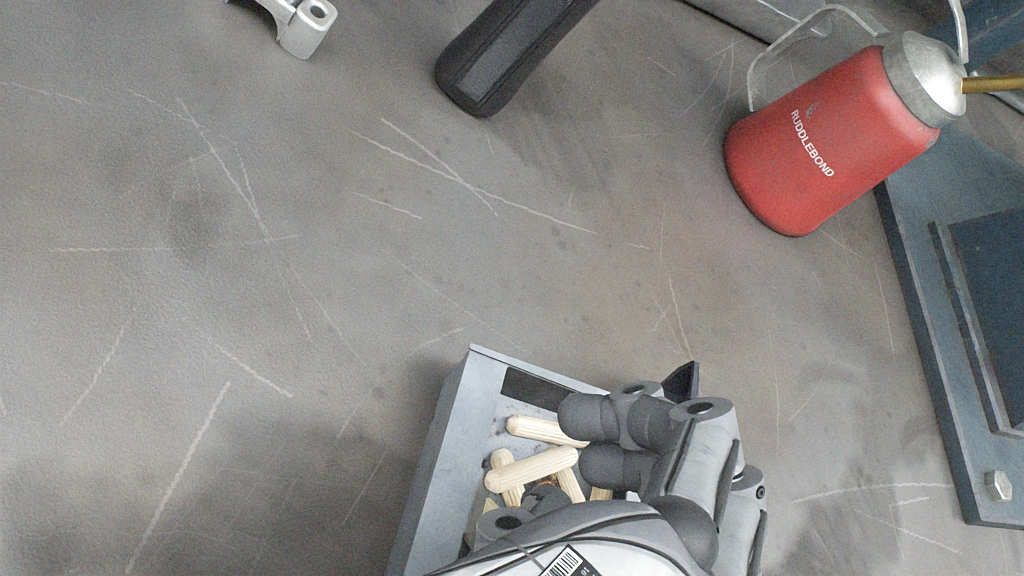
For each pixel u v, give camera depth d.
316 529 0.268
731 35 0.557
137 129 0.290
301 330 0.294
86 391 0.246
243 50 0.329
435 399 0.313
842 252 0.522
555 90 0.428
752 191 0.474
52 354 0.245
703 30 0.538
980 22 0.547
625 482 0.251
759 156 0.468
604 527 0.156
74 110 0.280
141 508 0.242
